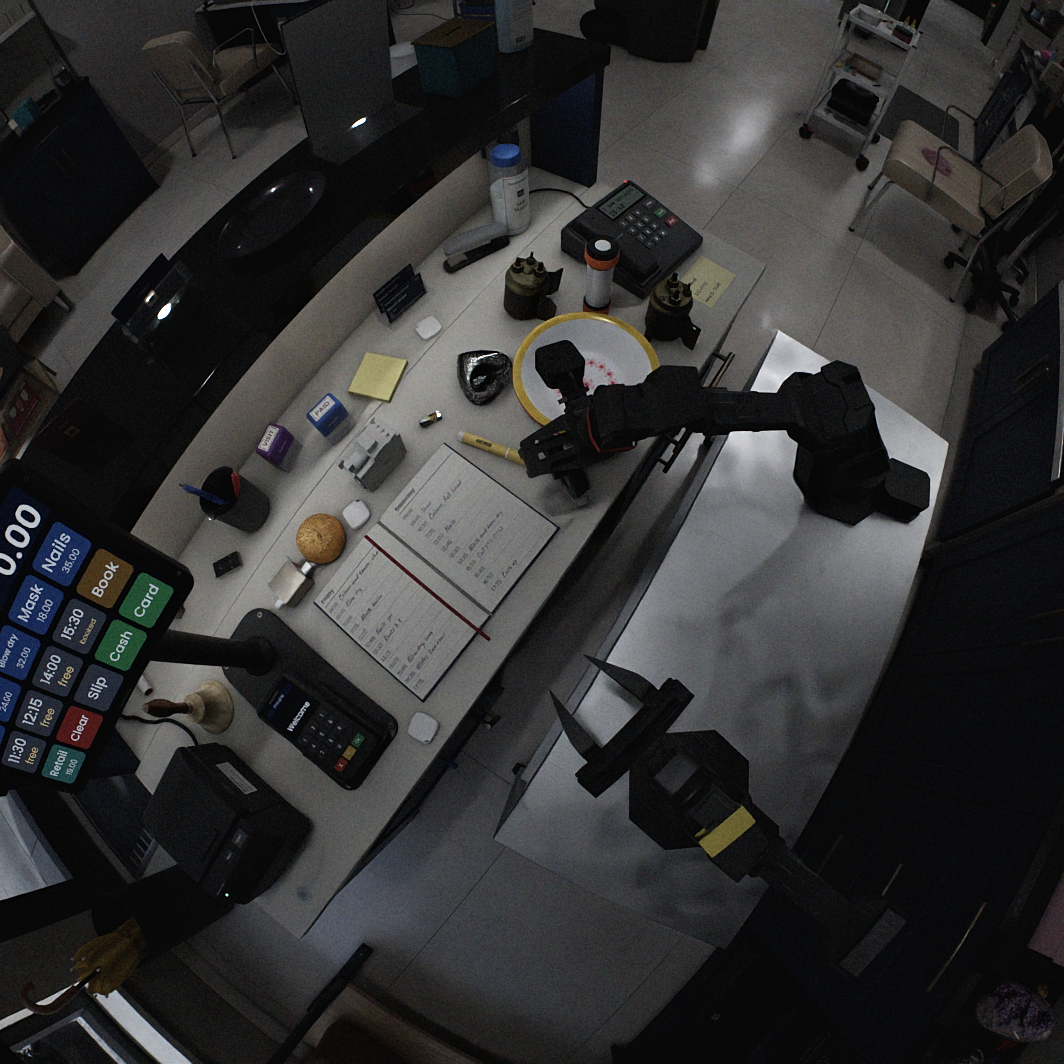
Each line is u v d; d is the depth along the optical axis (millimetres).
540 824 768
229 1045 836
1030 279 1840
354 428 781
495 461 763
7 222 1549
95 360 466
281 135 2151
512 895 1229
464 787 1320
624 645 850
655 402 494
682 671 836
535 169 947
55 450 412
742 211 1894
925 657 1151
